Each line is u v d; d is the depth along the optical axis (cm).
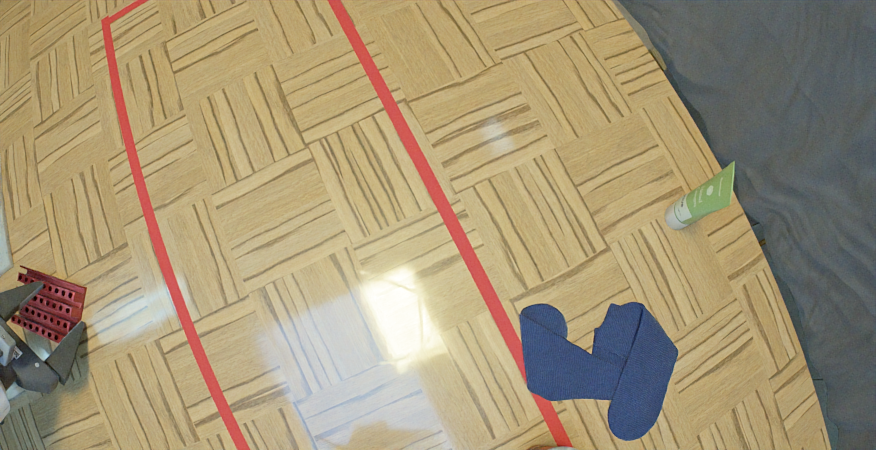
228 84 67.2
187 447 56.7
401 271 61.7
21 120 66.9
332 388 58.7
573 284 61.4
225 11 70.1
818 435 56.0
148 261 61.8
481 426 57.7
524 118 66.0
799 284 58.3
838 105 40.4
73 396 57.5
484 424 57.8
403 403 58.4
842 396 53.5
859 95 36.7
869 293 44.4
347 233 62.7
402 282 61.4
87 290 60.8
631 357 57.6
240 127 65.8
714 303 60.7
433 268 61.8
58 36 70.4
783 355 58.9
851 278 47.2
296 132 65.5
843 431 54.5
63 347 53.8
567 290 61.2
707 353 59.3
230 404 58.0
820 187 48.1
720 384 58.4
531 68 67.6
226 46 68.6
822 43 38.1
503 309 60.7
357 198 63.6
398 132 65.5
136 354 59.1
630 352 57.7
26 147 65.7
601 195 63.8
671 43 64.7
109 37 69.8
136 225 62.9
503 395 58.5
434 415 58.0
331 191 63.8
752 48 49.9
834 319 51.9
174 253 62.1
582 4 70.3
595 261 62.0
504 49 68.3
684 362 59.1
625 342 58.4
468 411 58.1
